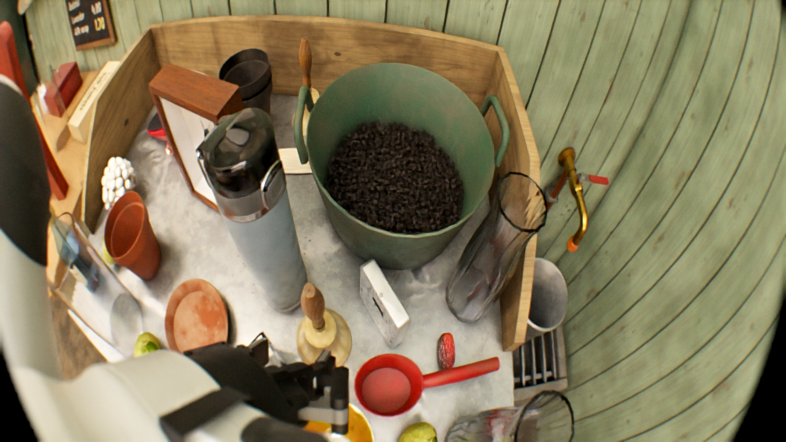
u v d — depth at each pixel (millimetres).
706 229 333
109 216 335
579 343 816
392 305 349
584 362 754
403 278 461
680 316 368
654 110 586
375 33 574
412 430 295
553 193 791
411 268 465
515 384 993
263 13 579
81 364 649
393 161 553
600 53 548
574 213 900
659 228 530
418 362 385
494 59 581
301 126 398
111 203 407
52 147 429
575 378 776
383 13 571
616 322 644
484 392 358
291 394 157
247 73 587
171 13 563
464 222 390
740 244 189
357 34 578
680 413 231
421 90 578
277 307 388
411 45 584
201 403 71
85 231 412
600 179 656
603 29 511
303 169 559
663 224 515
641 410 393
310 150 437
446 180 540
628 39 510
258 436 75
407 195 517
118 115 479
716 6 261
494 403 347
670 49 476
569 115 666
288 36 586
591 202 860
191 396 73
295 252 353
